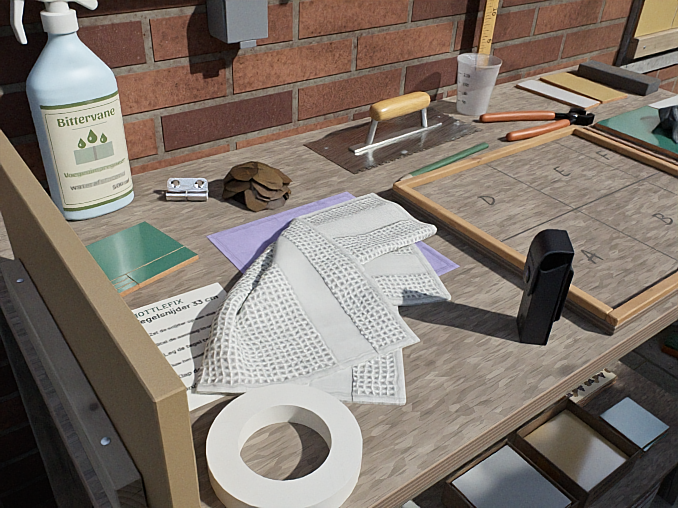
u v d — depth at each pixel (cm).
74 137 69.3
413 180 82.7
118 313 36.8
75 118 68.4
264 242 72.7
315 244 68.7
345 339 58.7
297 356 56.5
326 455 48.5
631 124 102.6
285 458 48.1
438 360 57.7
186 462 35.1
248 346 57.2
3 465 95.8
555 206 80.5
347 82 100.6
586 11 129.6
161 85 82.2
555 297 56.8
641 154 92.7
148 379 32.5
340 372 55.5
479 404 53.5
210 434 47.2
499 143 99.4
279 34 89.1
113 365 37.4
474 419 52.1
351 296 63.4
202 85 85.7
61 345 50.7
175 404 32.4
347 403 52.9
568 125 104.8
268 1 85.7
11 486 98.7
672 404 139.6
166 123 85.1
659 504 145.5
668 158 94.4
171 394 31.9
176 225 75.1
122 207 77.6
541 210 79.5
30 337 56.5
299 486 43.8
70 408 46.9
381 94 106.3
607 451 123.3
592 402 139.0
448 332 61.1
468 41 112.9
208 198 80.9
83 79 67.4
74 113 68.1
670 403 139.8
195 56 83.1
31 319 53.1
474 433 50.9
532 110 112.1
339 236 71.5
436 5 104.2
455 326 61.8
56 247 42.1
